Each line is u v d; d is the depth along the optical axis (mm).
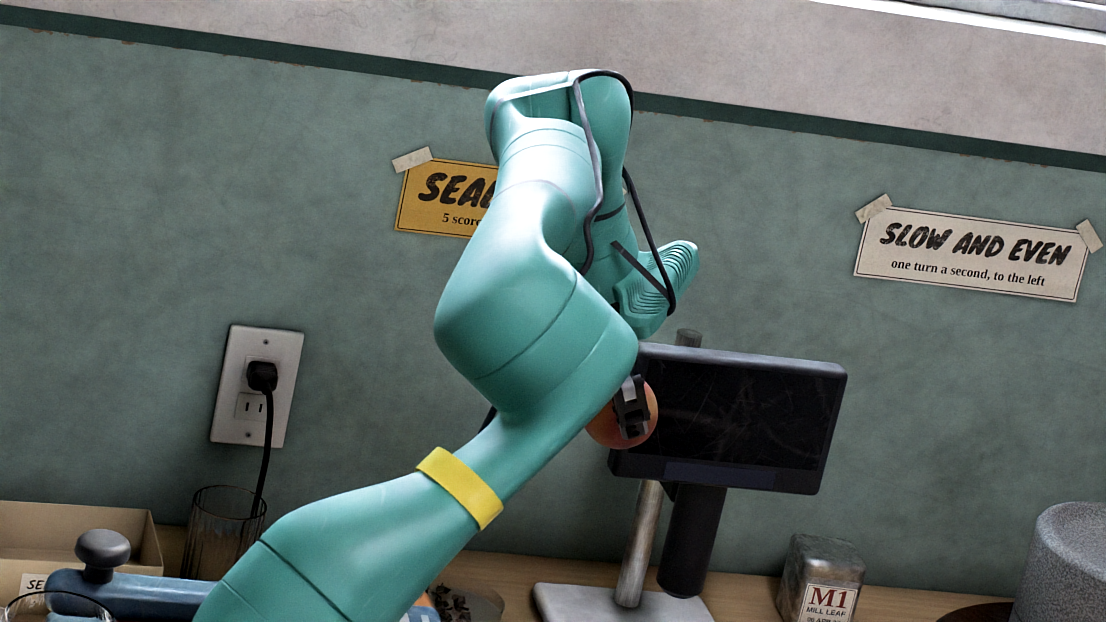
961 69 2196
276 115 2078
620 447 1860
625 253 1695
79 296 2092
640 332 1692
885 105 2192
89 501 2152
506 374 1314
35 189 2055
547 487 2240
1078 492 2359
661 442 1937
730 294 2218
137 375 2125
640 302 1700
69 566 1959
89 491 2149
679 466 1947
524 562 2235
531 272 1313
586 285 1342
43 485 2138
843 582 2188
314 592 1265
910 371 2281
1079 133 2241
